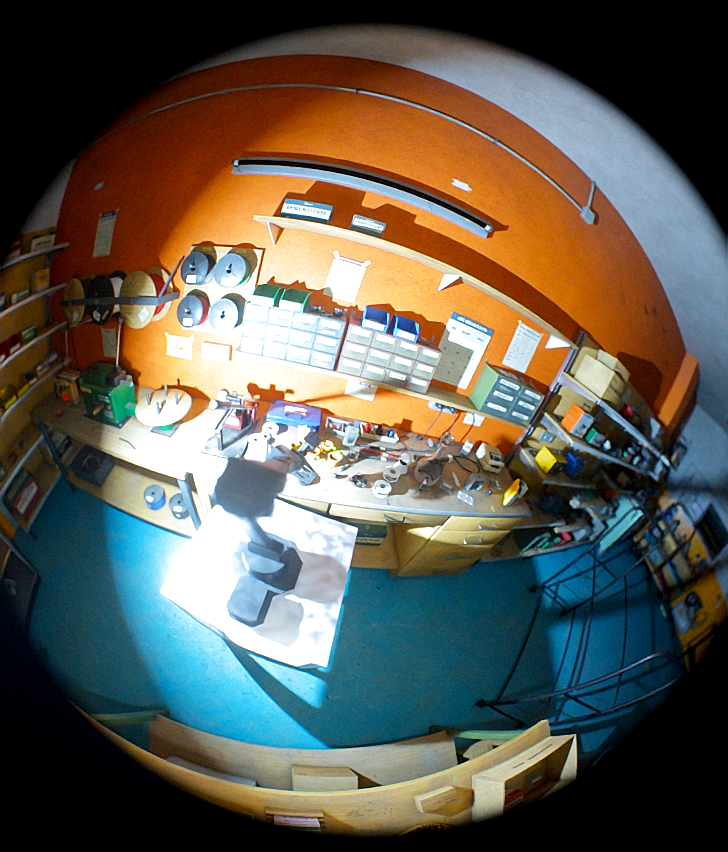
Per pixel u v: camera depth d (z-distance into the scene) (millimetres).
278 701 705
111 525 1022
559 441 1700
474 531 1258
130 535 1068
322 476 1022
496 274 1015
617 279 929
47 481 721
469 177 708
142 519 1206
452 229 886
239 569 566
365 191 768
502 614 1467
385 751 476
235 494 310
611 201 575
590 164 411
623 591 1699
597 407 1529
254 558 550
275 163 582
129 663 446
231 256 791
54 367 712
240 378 1249
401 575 1517
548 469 1380
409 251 799
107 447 737
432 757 435
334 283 1023
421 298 1092
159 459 848
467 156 631
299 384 1309
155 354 1076
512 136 495
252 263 893
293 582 597
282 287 989
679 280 569
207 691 589
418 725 709
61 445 903
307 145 585
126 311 744
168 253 773
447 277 980
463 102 391
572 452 1791
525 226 840
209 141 437
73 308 593
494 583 1716
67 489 923
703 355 846
